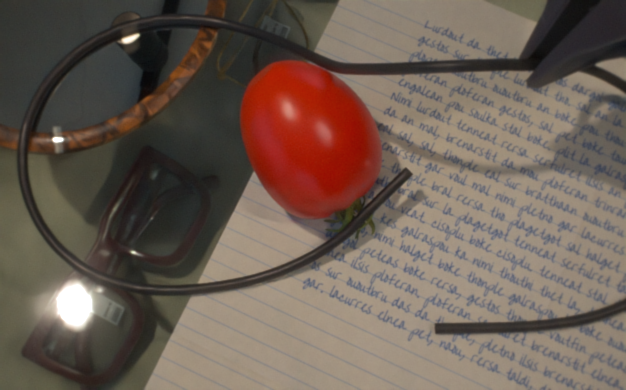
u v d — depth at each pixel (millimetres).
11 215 579
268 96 406
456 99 469
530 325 436
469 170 460
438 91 470
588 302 443
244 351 439
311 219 454
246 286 444
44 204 581
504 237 451
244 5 612
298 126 401
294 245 451
